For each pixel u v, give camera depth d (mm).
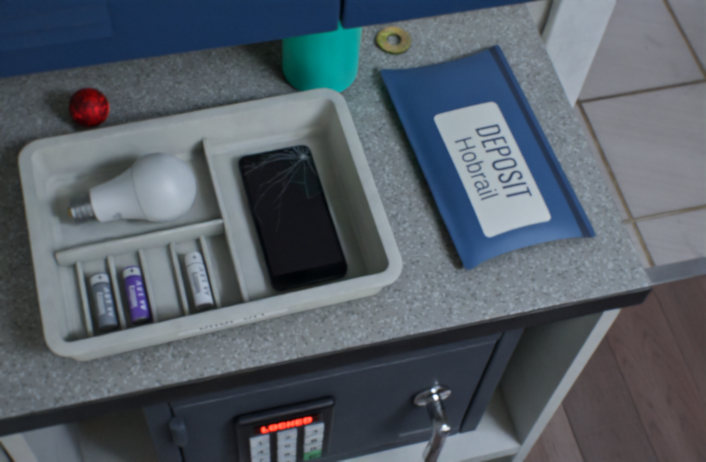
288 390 984
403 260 872
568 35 1095
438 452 1114
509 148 917
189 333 806
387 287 857
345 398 1041
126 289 823
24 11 510
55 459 993
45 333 765
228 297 838
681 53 2234
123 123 927
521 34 1017
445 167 906
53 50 541
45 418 789
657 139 2105
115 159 888
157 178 825
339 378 990
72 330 811
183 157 906
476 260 865
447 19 1021
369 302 849
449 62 977
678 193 2038
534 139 932
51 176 881
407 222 893
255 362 814
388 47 993
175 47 562
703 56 2233
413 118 937
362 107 956
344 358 836
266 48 985
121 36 544
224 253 859
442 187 899
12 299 828
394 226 889
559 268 879
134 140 876
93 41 542
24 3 507
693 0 2321
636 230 1987
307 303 798
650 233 1983
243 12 552
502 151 914
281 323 833
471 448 1238
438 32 1011
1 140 908
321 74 928
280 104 894
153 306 822
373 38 1001
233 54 978
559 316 877
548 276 874
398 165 924
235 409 991
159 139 884
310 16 568
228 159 909
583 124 2113
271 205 877
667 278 1930
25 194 828
